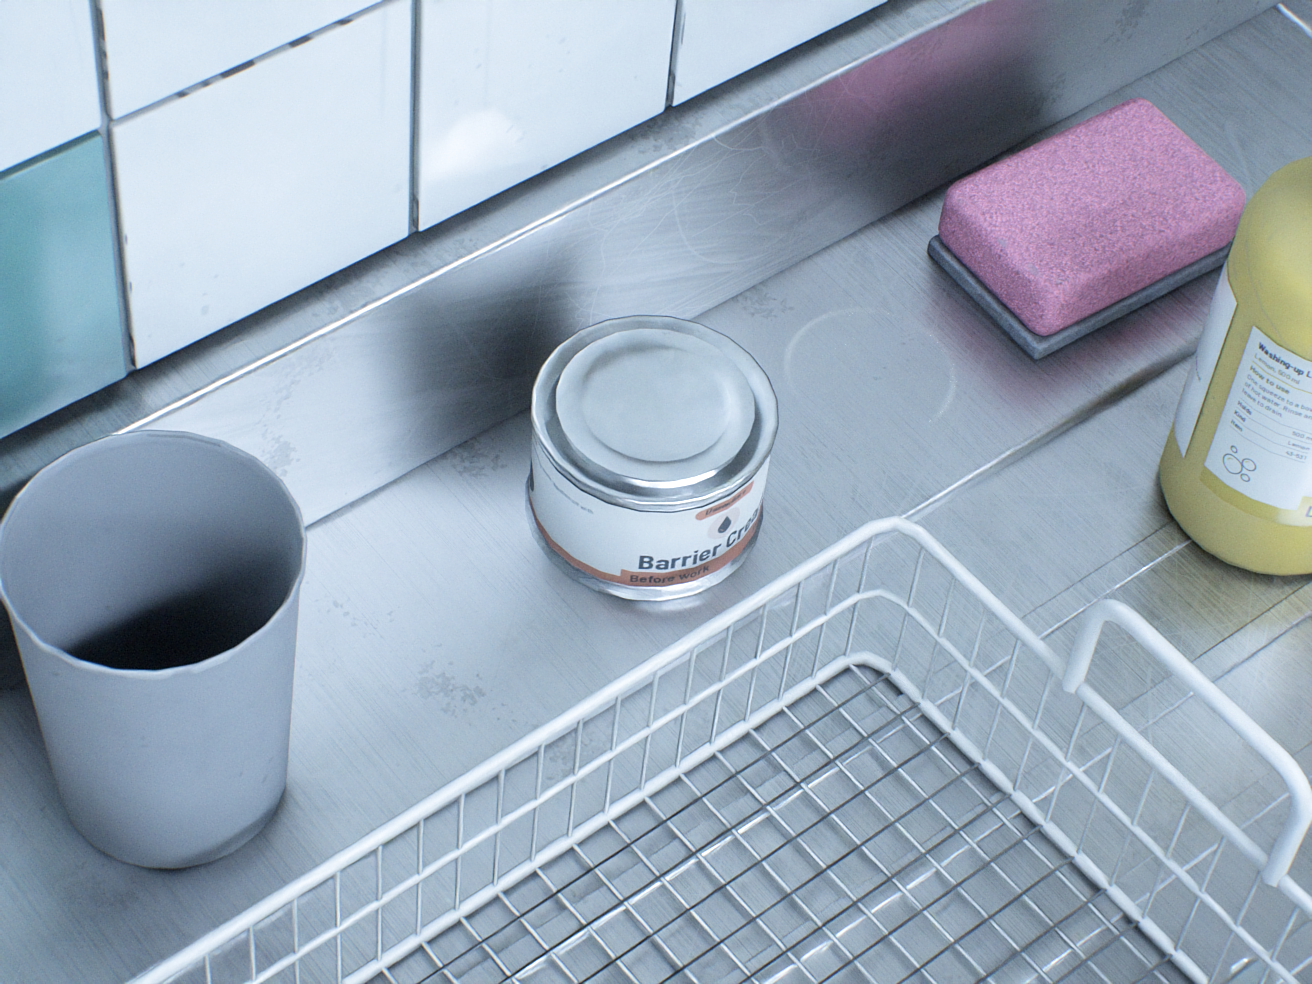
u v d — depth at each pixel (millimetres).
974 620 927
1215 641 930
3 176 743
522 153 883
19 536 782
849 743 890
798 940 844
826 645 915
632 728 889
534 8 839
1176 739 904
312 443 888
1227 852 879
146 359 831
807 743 891
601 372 908
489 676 889
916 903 854
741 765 884
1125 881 866
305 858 843
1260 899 869
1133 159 1008
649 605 912
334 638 893
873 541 939
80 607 831
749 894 855
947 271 1014
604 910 845
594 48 871
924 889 861
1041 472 969
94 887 830
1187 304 1016
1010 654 917
